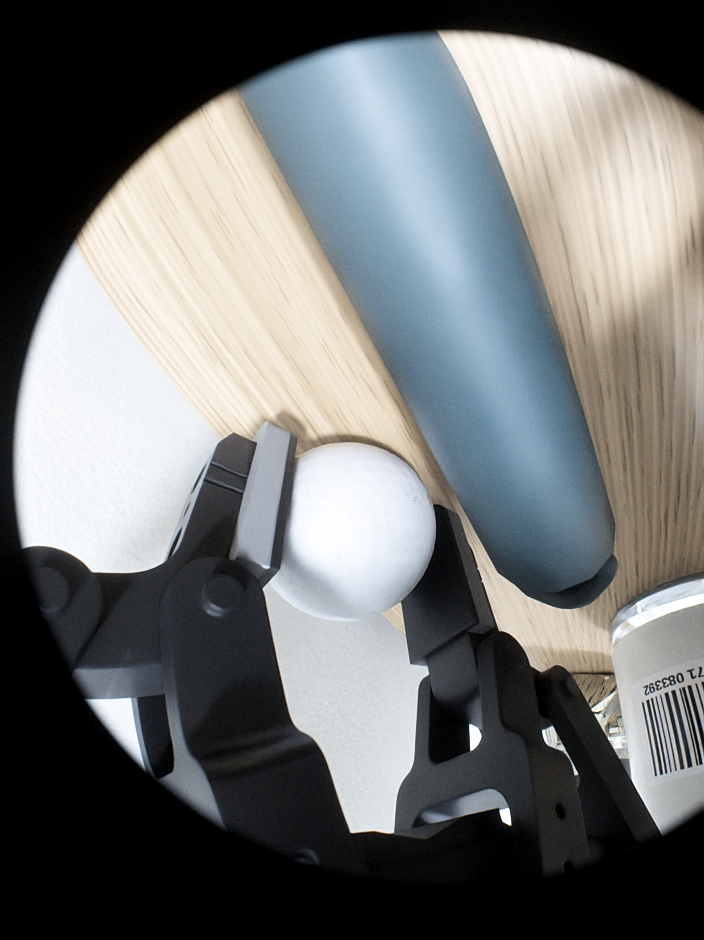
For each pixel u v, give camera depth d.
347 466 0.077
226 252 0.071
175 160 0.059
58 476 0.077
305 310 0.079
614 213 0.062
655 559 0.123
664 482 0.101
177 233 0.069
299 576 0.072
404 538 0.077
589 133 0.054
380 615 0.199
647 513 0.109
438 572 0.094
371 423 0.097
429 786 0.063
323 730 0.139
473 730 0.276
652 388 0.083
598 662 0.180
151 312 0.081
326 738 0.139
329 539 0.070
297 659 0.137
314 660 0.146
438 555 0.096
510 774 0.054
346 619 0.080
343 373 0.088
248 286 0.076
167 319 0.082
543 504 0.053
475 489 0.054
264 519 0.059
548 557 0.059
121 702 0.077
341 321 0.080
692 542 0.116
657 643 0.116
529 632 0.163
